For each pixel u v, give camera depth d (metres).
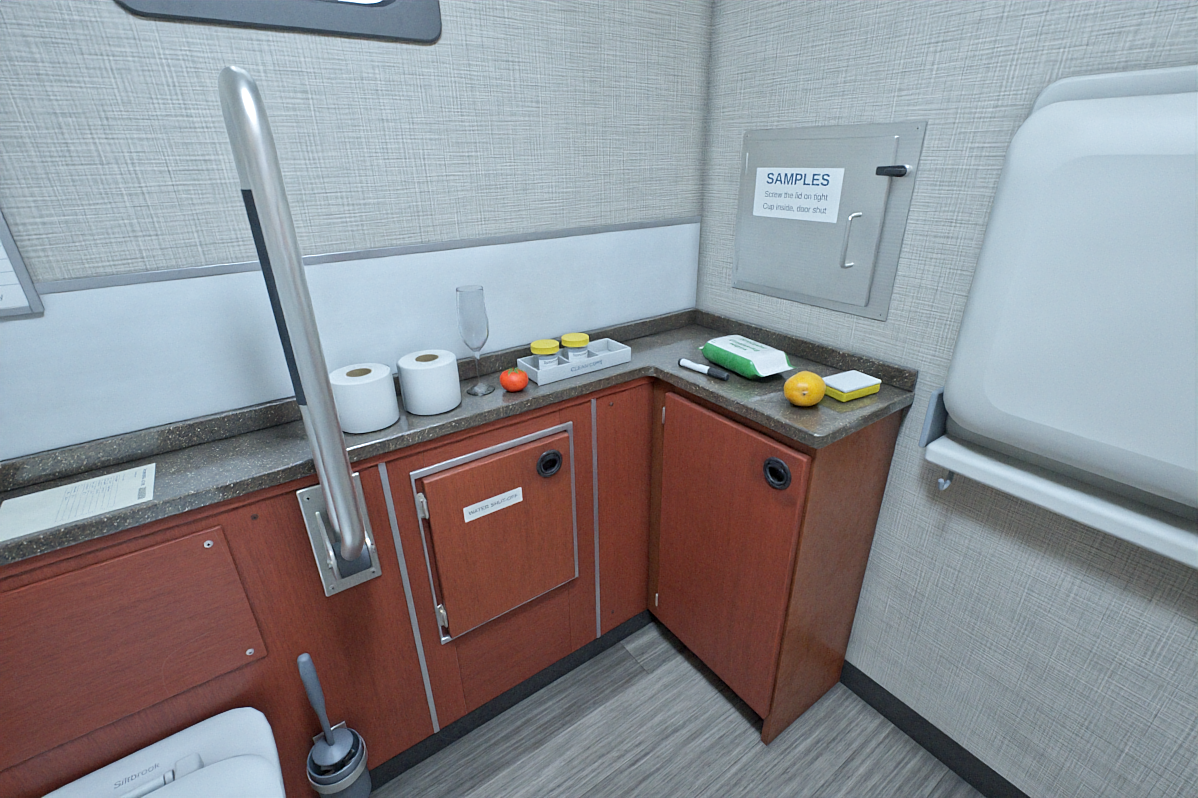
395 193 1.000
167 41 0.764
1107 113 0.704
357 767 1.033
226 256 0.884
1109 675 0.946
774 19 1.150
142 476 0.842
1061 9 0.789
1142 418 0.738
